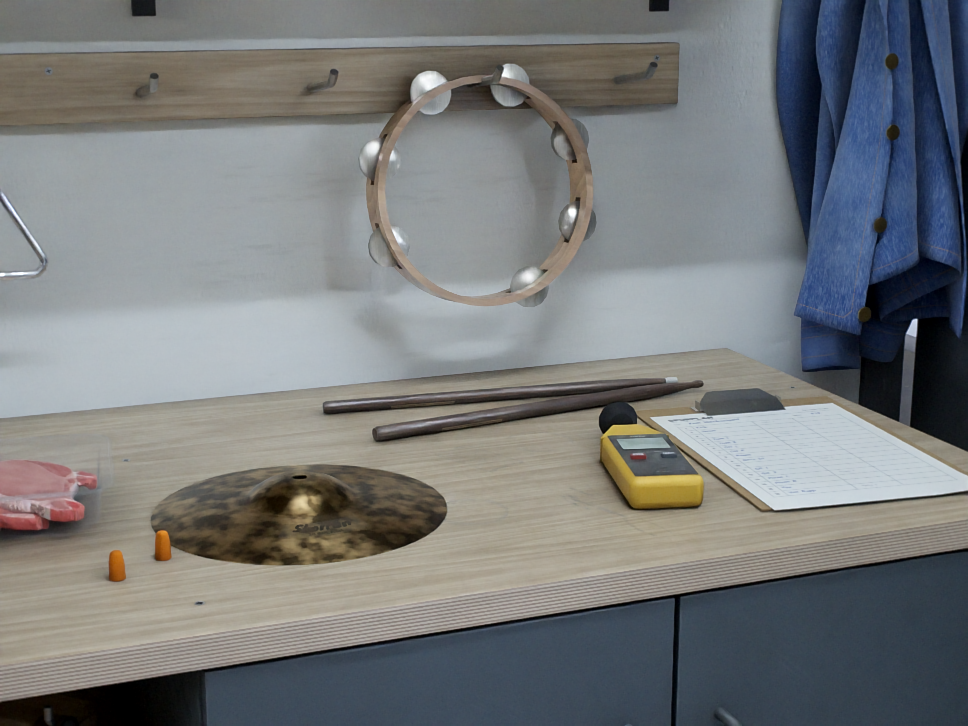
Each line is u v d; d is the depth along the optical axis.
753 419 1.575
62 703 1.495
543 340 1.809
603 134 1.776
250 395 1.683
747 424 1.558
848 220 1.747
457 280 1.752
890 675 1.310
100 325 1.617
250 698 1.098
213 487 1.351
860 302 1.756
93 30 1.545
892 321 1.880
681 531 1.265
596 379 1.748
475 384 1.727
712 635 1.232
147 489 1.372
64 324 1.603
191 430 1.552
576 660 1.191
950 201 1.749
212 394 1.678
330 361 1.719
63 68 1.522
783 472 1.405
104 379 1.631
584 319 1.822
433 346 1.760
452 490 1.368
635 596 1.191
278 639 1.089
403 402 1.625
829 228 1.771
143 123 1.584
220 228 1.639
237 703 1.095
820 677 1.282
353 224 1.692
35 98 1.519
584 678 1.197
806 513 1.307
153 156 1.596
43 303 1.590
